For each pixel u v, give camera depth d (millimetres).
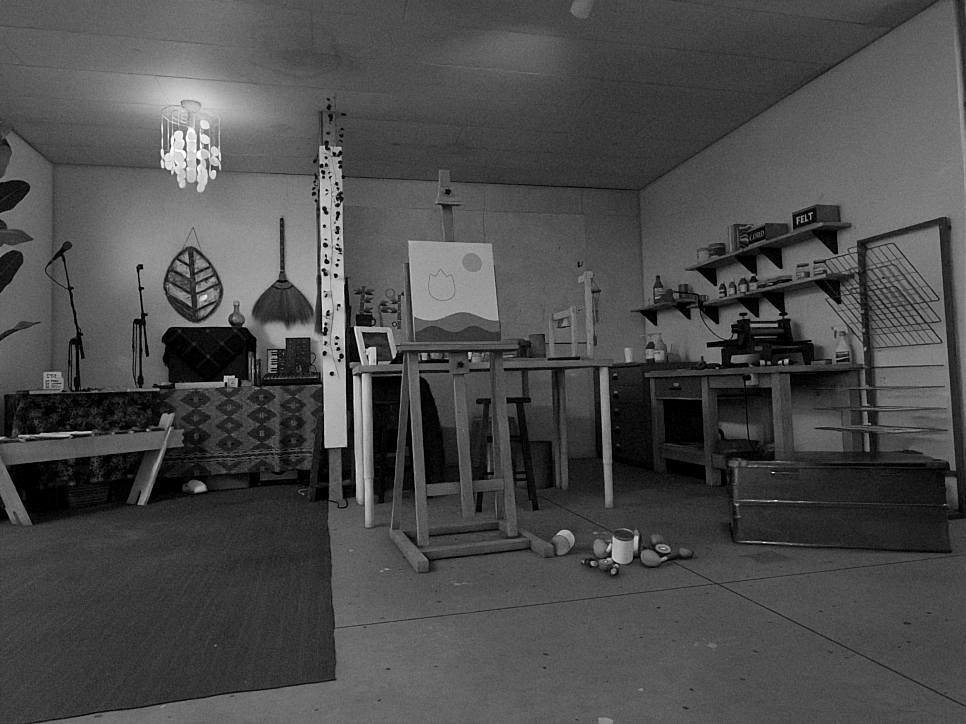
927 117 3261
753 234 4307
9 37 3267
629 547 2446
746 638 1734
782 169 4291
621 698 1427
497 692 1473
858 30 3448
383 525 3300
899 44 3411
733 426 4854
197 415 4600
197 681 1567
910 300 3373
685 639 1740
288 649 1744
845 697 1401
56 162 5020
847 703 1376
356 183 5591
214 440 4621
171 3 3025
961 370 3110
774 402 3602
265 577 2427
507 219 5892
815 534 2629
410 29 3307
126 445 4051
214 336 4995
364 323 4305
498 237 5861
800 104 4121
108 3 3011
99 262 5077
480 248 3028
